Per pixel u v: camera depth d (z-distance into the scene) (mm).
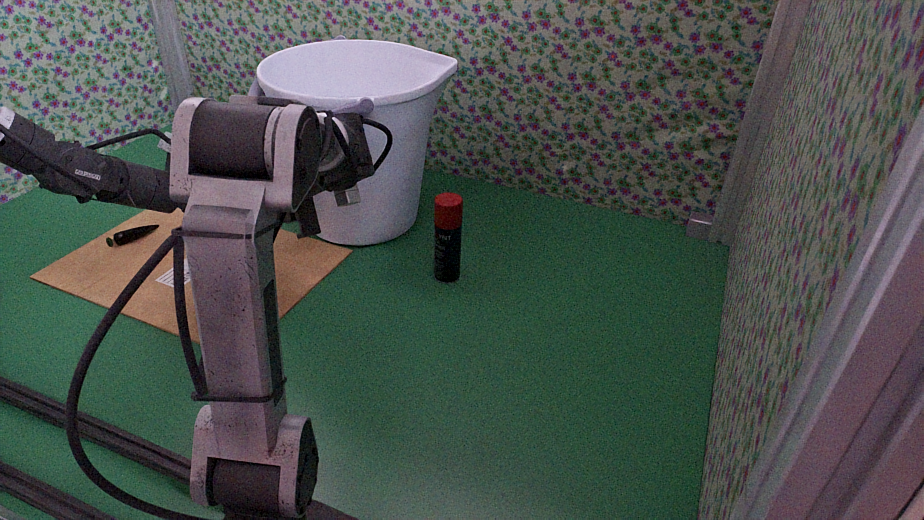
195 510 682
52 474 714
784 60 956
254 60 1405
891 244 187
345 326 936
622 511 695
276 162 440
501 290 1019
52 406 773
